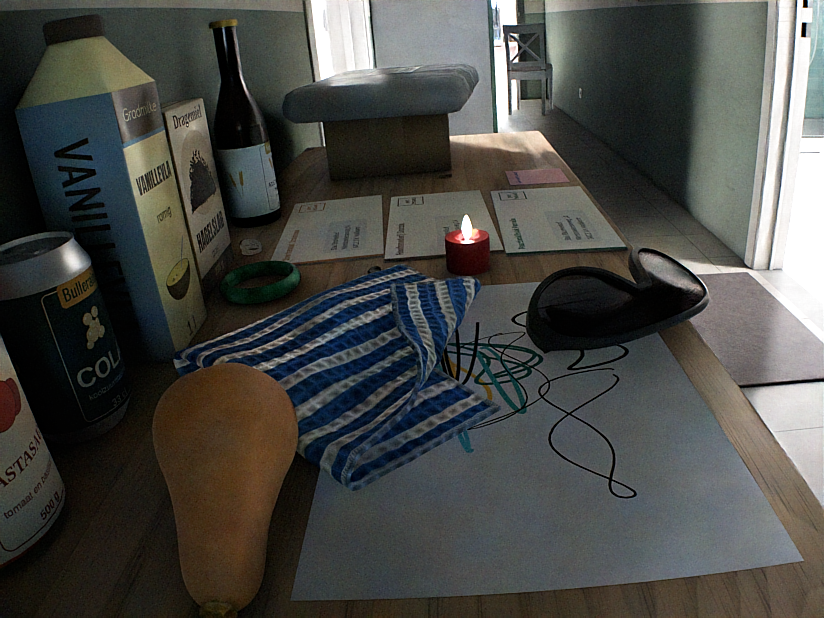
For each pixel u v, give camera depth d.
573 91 5.867
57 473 0.282
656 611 0.215
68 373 0.318
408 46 2.293
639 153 3.899
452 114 2.401
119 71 0.362
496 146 1.006
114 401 0.345
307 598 0.235
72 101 0.342
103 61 0.350
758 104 2.237
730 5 2.357
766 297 2.150
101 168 0.360
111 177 0.363
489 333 0.424
